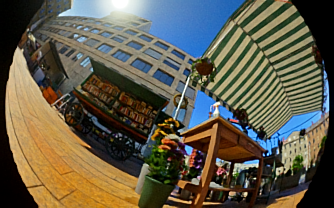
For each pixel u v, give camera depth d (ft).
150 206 1.479
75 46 29.585
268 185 2.415
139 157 22.097
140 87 9.981
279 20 1.578
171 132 3.970
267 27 2.762
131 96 11.887
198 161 4.471
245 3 2.443
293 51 2.242
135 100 12.813
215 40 5.388
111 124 12.304
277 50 3.461
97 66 9.468
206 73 5.059
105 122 13.275
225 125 2.773
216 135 2.453
